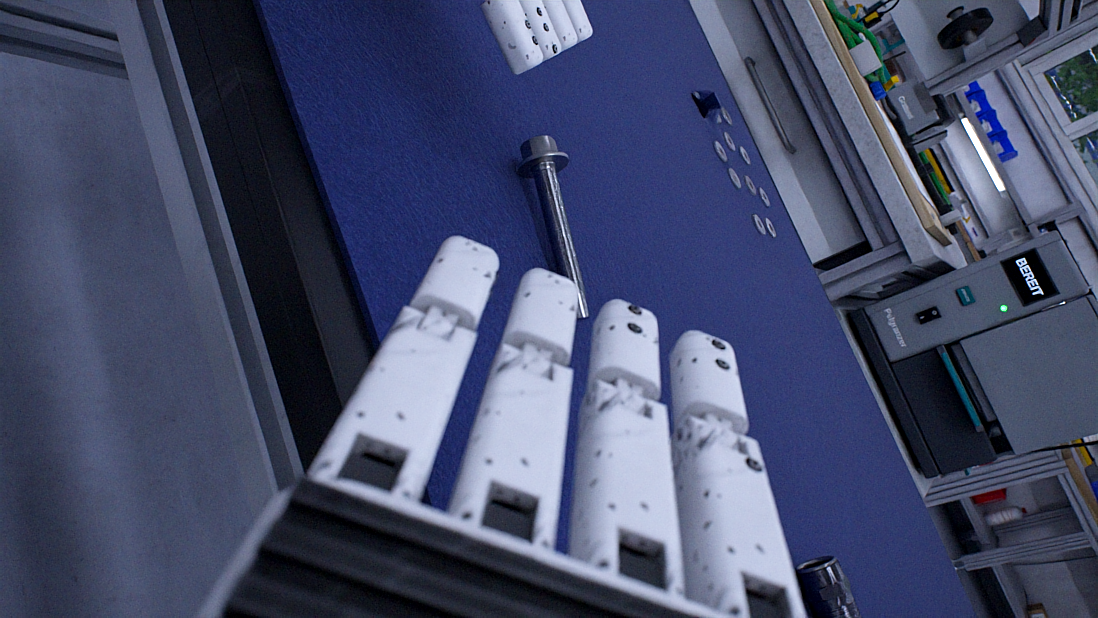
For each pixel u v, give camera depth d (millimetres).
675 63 734
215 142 254
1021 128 4874
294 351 235
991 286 1019
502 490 104
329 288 238
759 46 1147
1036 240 991
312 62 273
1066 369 970
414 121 312
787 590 107
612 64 567
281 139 249
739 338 536
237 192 249
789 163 1118
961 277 1040
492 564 76
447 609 70
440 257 154
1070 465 2362
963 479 2539
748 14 1157
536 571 78
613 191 459
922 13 1565
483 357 282
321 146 258
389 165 285
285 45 265
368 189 269
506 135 374
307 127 256
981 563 4337
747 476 129
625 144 514
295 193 243
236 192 249
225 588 71
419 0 360
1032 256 992
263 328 243
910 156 1248
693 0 1210
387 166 284
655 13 755
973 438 1029
